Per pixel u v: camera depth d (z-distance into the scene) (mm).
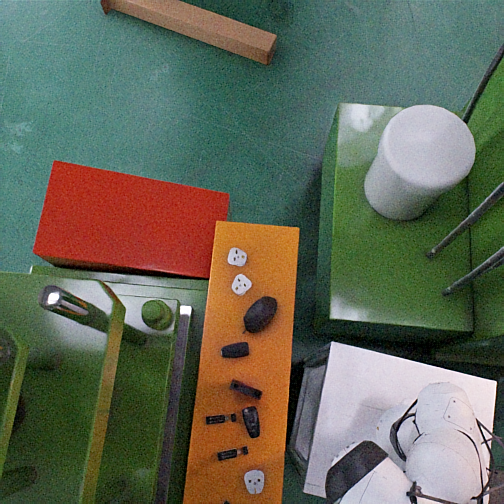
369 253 1736
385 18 2649
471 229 1756
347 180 1820
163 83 2522
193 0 2679
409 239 1753
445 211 1785
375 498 674
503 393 2076
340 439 1283
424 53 2584
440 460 711
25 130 2438
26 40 2597
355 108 1911
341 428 1291
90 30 2618
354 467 699
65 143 2417
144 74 2537
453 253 1738
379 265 1724
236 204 2325
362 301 1685
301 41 2603
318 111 2477
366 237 1754
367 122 1893
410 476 729
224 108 2480
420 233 1760
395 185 1553
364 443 731
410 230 1763
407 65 2561
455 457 714
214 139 2427
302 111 2477
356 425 1293
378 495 675
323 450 1275
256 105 2486
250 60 2566
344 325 1759
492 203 1266
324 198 2104
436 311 1676
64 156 2396
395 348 2130
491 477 820
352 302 1684
